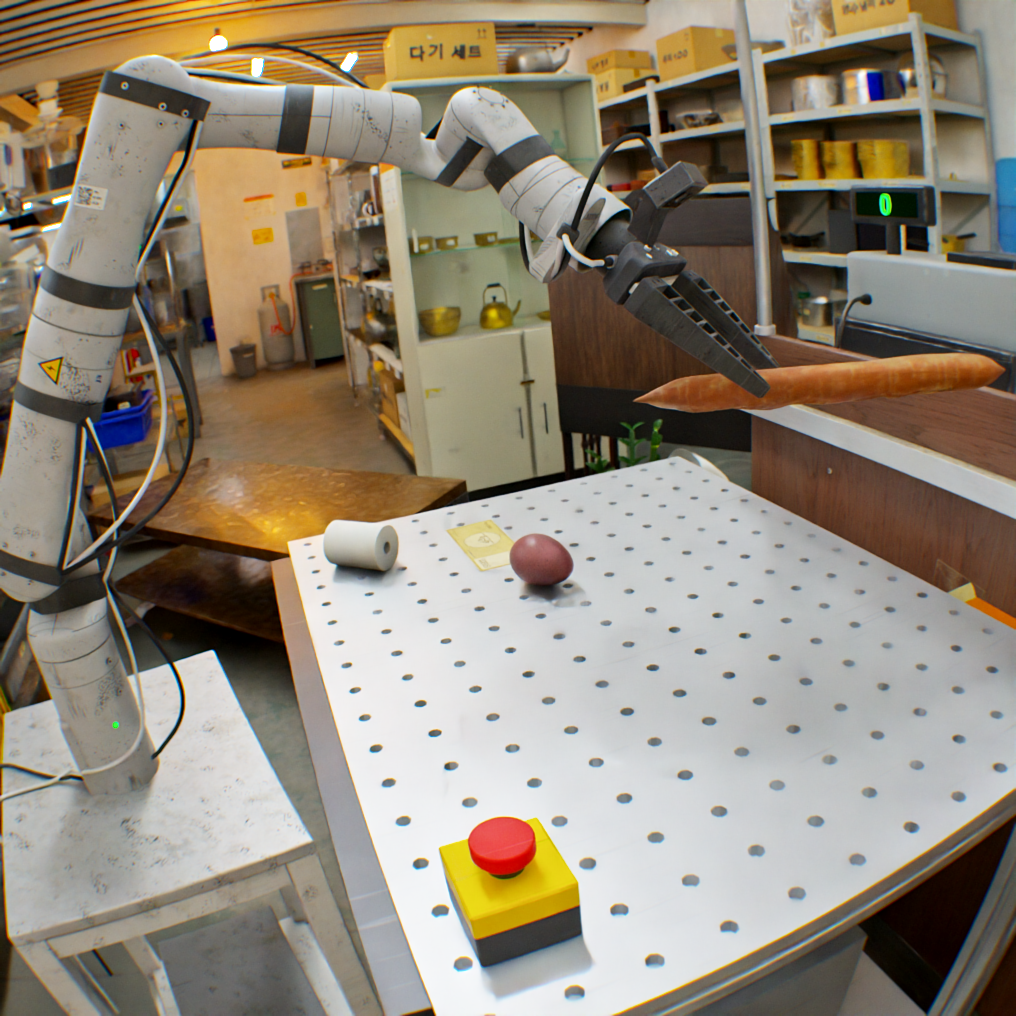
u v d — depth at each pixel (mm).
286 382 6669
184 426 5138
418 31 2772
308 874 671
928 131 2572
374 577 971
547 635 803
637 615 822
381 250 5275
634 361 2539
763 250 1061
